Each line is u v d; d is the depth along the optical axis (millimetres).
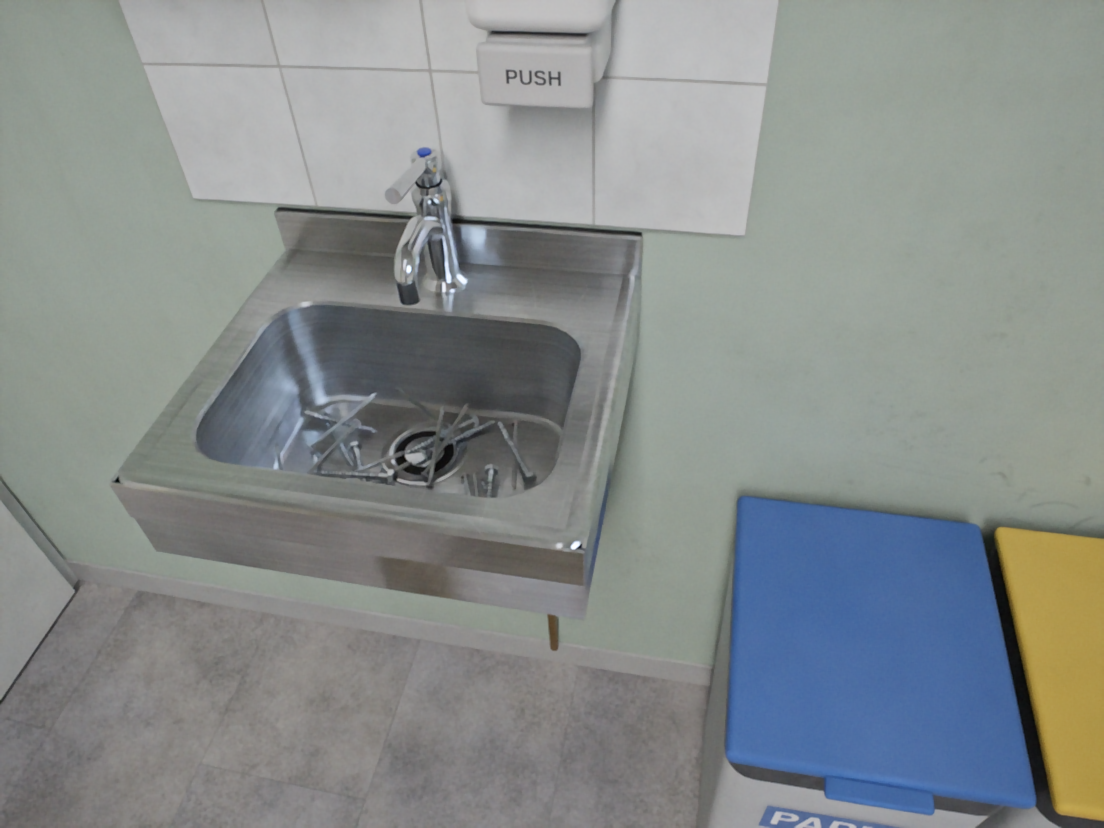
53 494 1410
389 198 667
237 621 1545
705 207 759
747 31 641
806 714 781
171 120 806
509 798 1290
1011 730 759
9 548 1416
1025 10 594
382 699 1420
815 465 983
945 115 662
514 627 1411
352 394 885
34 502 1445
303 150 801
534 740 1357
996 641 826
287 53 731
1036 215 706
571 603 637
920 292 785
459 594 662
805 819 850
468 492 777
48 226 952
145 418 1190
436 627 1456
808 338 851
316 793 1305
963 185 701
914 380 862
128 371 1119
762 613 863
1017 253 735
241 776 1329
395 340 826
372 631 1520
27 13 758
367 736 1373
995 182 693
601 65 626
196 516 655
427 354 829
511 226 812
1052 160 669
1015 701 780
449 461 814
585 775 1312
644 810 1268
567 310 786
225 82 764
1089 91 625
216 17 719
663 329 881
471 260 846
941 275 767
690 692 1408
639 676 1434
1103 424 852
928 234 740
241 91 767
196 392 721
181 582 1537
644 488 1076
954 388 859
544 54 587
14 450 1332
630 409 977
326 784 1316
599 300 795
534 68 596
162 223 914
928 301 790
